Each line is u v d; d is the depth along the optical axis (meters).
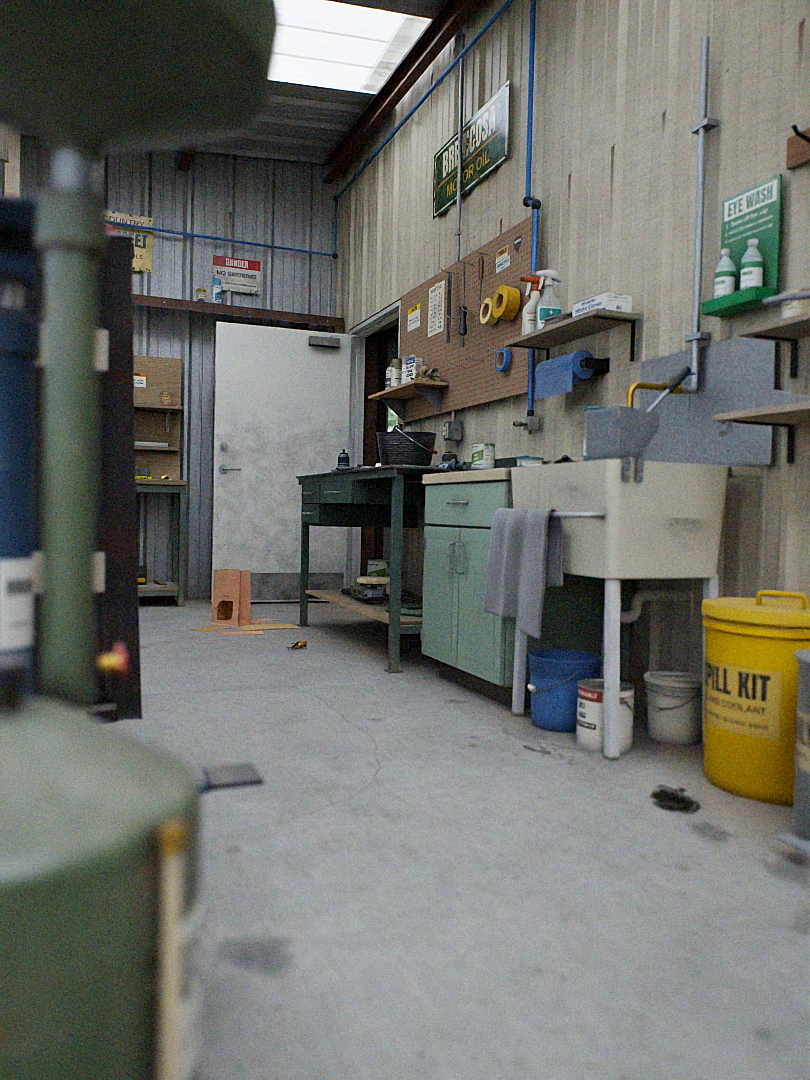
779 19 2.549
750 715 2.068
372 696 3.146
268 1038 1.097
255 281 6.413
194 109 0.813
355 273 6.315
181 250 6.231
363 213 6.084
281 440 6.137
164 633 4.594
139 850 0.620
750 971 1.288
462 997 1.201
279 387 6.119
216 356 5.955
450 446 4.707
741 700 2.084
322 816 1.899
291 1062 1.051
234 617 4.903
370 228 5.996
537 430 3.845
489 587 2.826
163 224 6.176
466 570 3.176
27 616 1.153
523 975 1.262
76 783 0.636
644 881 1.598
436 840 1.775
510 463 3.945
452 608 3.291
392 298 5.534
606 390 3.315
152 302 5.947
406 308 5.172
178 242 6.221
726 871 1.652
